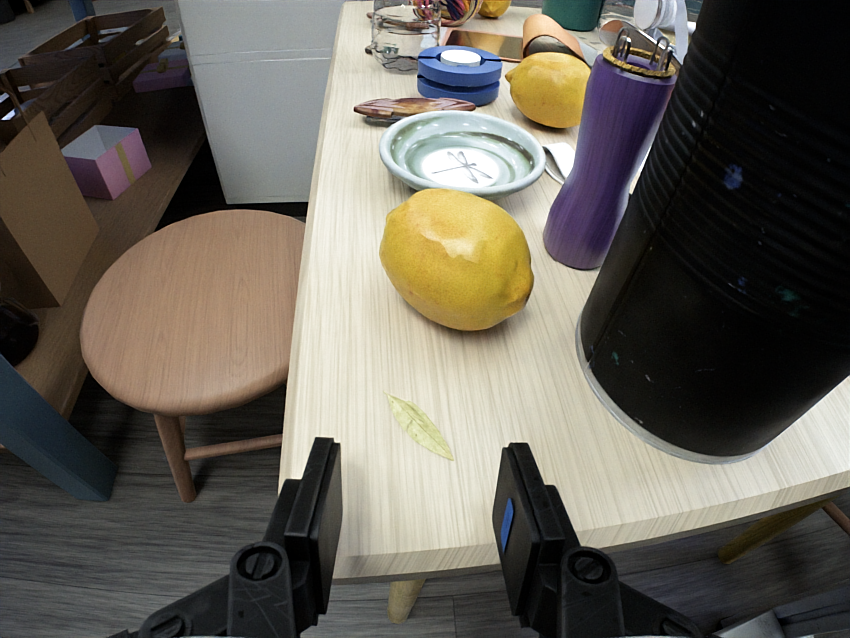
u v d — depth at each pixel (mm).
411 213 171
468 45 444
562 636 74
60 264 660
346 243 230
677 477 155
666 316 132
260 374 438
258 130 897
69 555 553
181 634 73
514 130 277
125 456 665
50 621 490
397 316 200
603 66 161
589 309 181
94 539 574
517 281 166
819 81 72
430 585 578
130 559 563
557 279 220
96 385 745
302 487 106
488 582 584
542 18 443
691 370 133
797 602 403
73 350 604
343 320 197
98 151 904
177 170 924
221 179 975
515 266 165
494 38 467
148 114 1110
